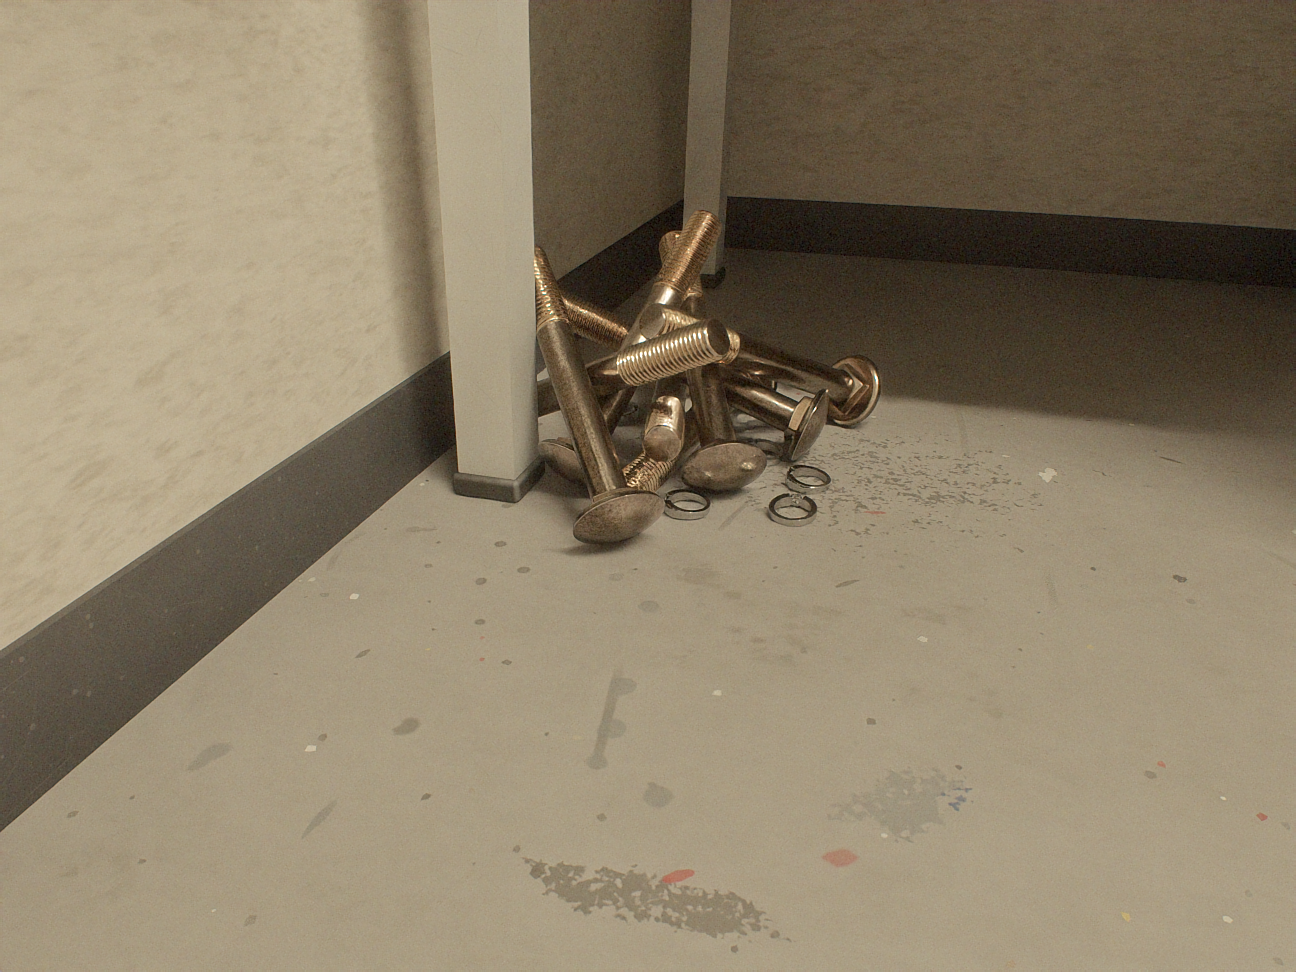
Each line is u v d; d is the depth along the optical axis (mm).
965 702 325
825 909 250
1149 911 247
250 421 364
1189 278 832
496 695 330
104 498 301
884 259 900
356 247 416
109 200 287
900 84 837
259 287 359
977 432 531
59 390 279
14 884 256
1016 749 303
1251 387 594
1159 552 413
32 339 268
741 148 903
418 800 286
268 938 242
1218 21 745
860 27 826
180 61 306
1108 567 402
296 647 355
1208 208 807
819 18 833
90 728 302
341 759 302
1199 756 299
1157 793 285
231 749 306
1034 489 468
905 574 399
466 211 400
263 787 291
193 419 335
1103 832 272
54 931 243
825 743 307
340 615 374
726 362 467
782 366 485
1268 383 600
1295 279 806
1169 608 374
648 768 298
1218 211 805
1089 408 563
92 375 290
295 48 359
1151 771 293
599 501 391
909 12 809
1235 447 512
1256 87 757
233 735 312
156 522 324
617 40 690
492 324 421
